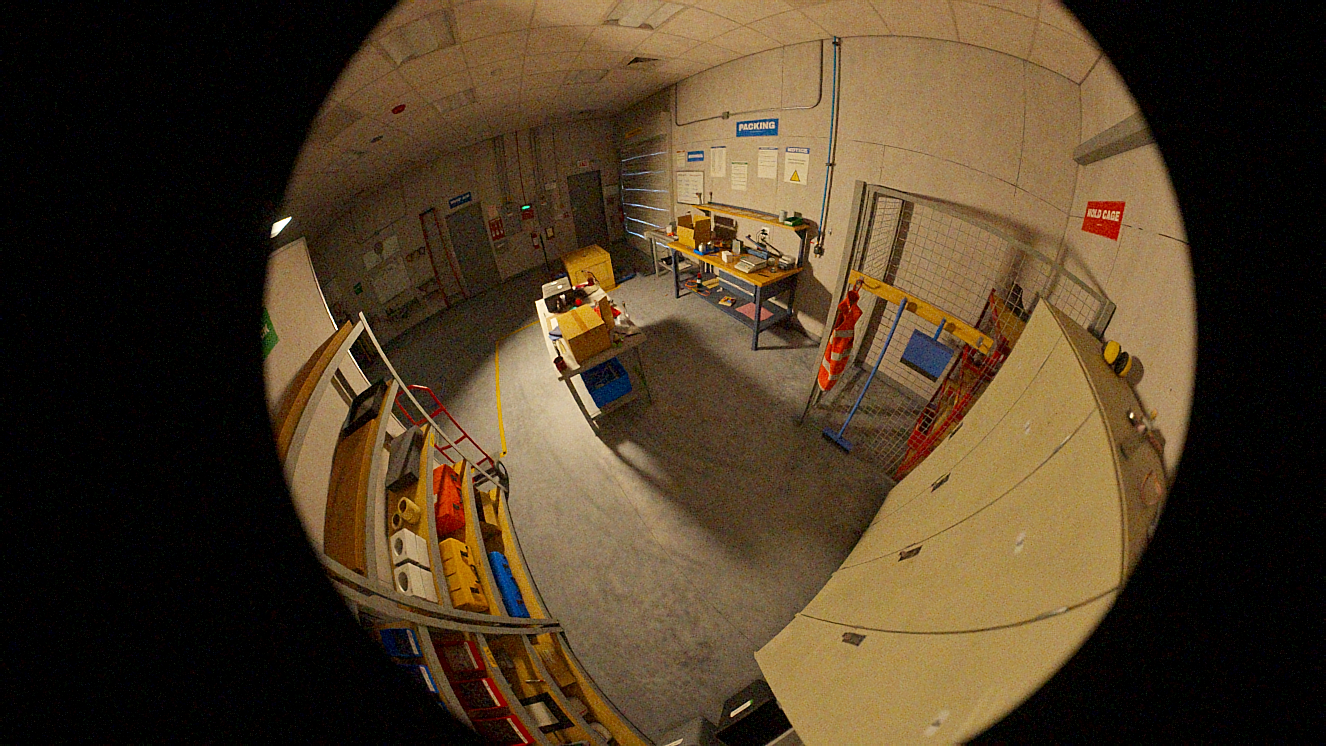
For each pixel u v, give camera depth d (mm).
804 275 3021
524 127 3387
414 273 2934
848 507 1608
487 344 3022
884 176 1829
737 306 3428
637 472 1849
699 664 715
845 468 1887
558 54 1270
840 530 1466
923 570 433
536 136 3815
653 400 2435
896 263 2112
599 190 5765
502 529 1117
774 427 2255
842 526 1490
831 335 1572
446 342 2988
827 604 782
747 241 3494
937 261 1788
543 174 4404
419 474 594
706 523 1556
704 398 2517
